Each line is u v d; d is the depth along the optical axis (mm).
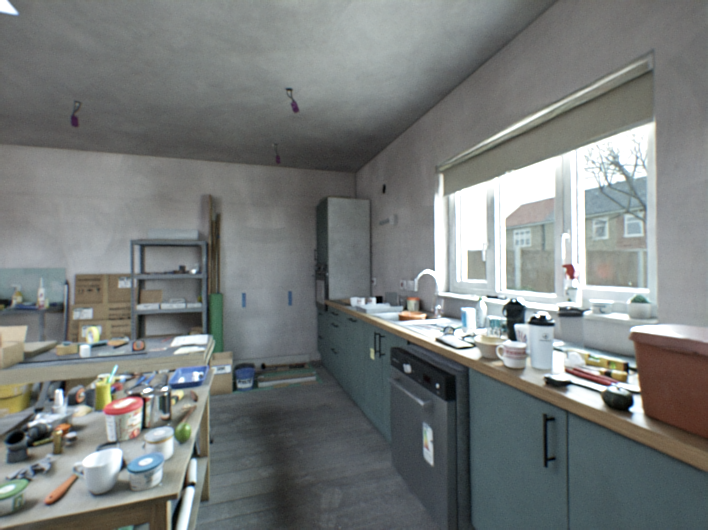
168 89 2529
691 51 1209
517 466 1242
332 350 3690
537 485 1157
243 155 4027
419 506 1827
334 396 3393
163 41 1994
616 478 910
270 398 3356
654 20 1317
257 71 2308
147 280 4005
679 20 1241
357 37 1975
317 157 4126
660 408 836
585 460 993
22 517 793
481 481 1432
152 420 1221
